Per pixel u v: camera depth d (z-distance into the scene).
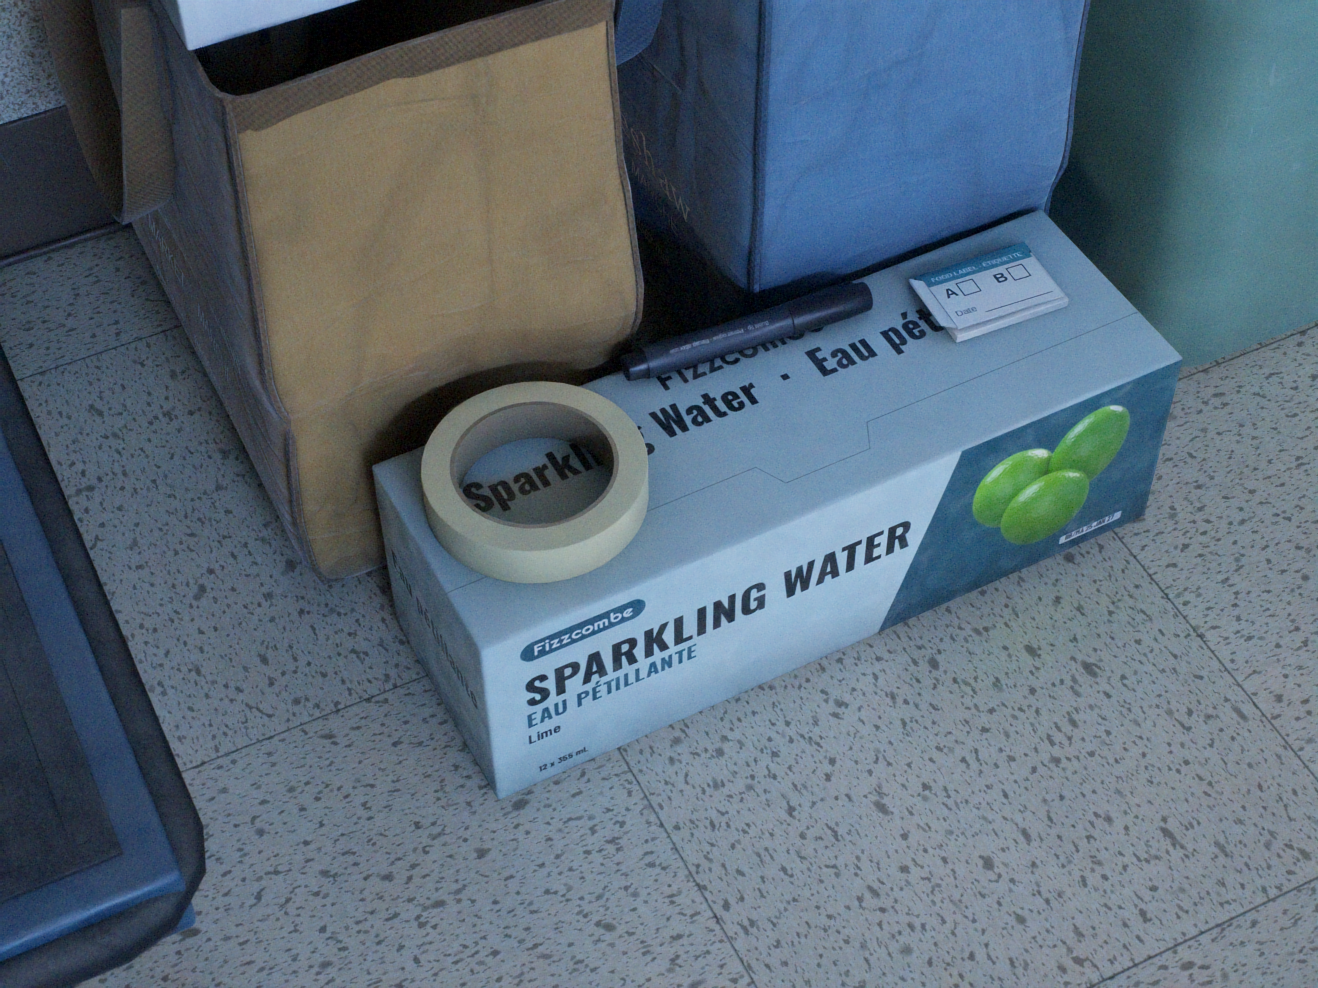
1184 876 1.066
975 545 1.147
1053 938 1.045
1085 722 1.125
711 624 1.078
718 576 1.052
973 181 1.162
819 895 1.061
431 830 1.086
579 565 1.024
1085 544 1.201
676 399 1.103
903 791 1.099
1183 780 1.102
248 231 0.965
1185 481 1.230
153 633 1.166
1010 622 1.167
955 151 1.140
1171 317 1.254
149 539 1.209
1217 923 1.049
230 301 1.030
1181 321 1.255
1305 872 1.067
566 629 1.022
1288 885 1.062
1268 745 1.115
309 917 1.055
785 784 1.102
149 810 0.865
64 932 0.837
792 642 1.126
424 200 0.999
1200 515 1.214
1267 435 1.253
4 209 1.324
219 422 1.265
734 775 1.106
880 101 1.090
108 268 1.349
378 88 0.947
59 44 1.108
